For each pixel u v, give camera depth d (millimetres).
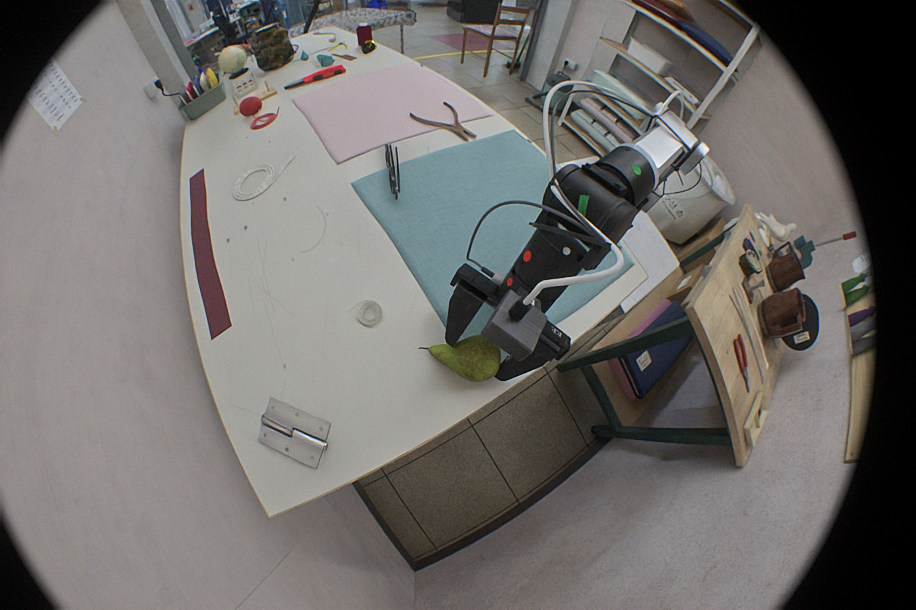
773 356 380
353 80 574
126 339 307
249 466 339
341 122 512
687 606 155
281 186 463
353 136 496
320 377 375
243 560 302
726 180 884
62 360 151
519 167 475
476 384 375
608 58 1111
